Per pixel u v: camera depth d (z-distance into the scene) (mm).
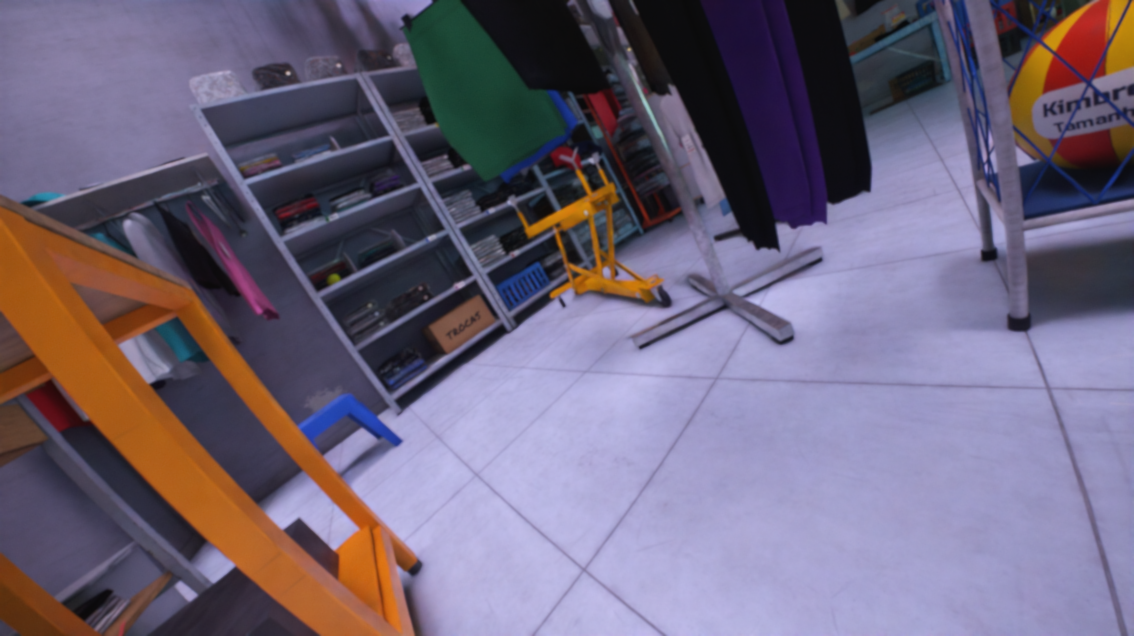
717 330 816
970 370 349
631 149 2870
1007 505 228
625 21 849
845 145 577
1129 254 326
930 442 312
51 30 1166
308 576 237
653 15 457
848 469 344
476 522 617
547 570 440
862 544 273
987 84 271
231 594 317
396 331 2152
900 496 288
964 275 486
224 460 1525
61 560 797
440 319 1959
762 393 538
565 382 1024
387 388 2050
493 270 2623
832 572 268
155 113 1436
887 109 2687
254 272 1695
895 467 314
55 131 1189
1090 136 252
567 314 1829
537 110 760
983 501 241
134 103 1380
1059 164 302
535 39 454
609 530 455
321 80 1611
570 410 847
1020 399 287
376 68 1825
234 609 284
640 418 665
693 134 1311
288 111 1675
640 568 378
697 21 386
